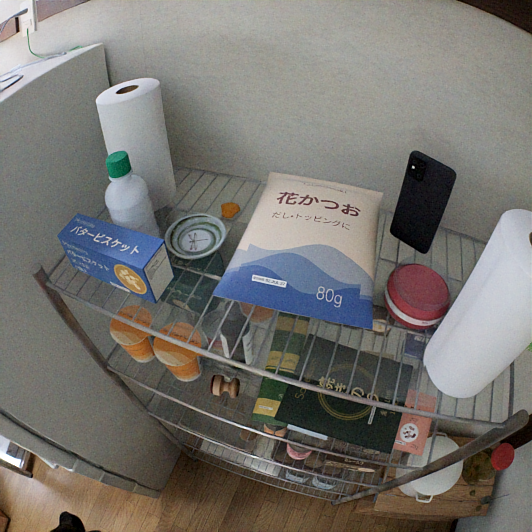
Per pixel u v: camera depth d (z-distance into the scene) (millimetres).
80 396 766
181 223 563
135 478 1138
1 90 413
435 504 1065
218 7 449
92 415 827
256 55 507
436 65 415
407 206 519
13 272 500
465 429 1263
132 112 460
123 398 990
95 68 537
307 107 556
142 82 490
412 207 513
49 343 632
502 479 1087
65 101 502
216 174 690
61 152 546
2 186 426
